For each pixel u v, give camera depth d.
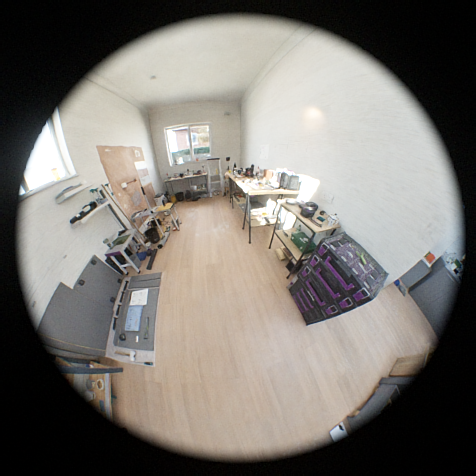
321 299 0.647
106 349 0.369
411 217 0.221
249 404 0.311
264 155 1.822
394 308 0.582
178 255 1.498
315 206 0.944
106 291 0.733
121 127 0.851
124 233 1.137
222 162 3.197
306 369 0.485
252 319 0.897
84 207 0.552
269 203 1.744
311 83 0.402
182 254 1.517
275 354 0.634
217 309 0.967
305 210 0.825
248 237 1.832
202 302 1.013
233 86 1.193
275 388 0.403
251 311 0.959
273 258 1.488
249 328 0.830
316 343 0.646
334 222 0.780
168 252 1.535
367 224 0.547
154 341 0.627
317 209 1.016
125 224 1.385
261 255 1.532
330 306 0.558
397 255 0.329
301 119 0.782
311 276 0.754
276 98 0.913
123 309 0.759
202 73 0.715
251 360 0.608
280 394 0.356
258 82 0.994
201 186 3.154
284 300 1.031
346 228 0.745
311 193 1.074
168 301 0.973
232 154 3.093
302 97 0.596
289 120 0.942
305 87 0.483
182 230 1.980
